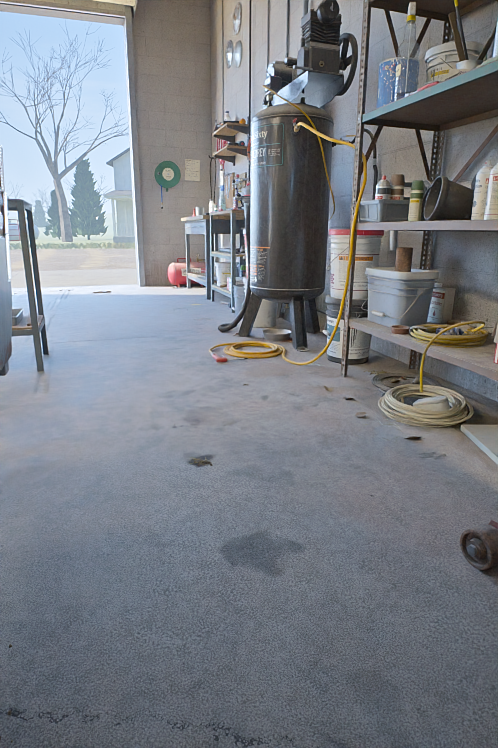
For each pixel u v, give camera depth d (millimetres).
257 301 3231
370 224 2071
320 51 2499
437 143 2242
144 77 5689
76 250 18661
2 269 1099
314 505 1280
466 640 851
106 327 3627
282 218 2818
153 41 5608
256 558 1069
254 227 2960
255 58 4442
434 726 698
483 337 1810
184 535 1149
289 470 1468
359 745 672
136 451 1587
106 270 8928
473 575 1016
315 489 1360
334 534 1157
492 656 817
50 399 2069
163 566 1041
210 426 1796
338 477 1428
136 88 5696
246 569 1034
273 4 3941
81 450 1590
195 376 2414
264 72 4264
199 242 6471
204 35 5762
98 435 1708
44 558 1061
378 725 700
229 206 5577
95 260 12210
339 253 2496
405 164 2528
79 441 1658
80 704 728
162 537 1140
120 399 2076
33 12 5252
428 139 2341
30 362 2650
